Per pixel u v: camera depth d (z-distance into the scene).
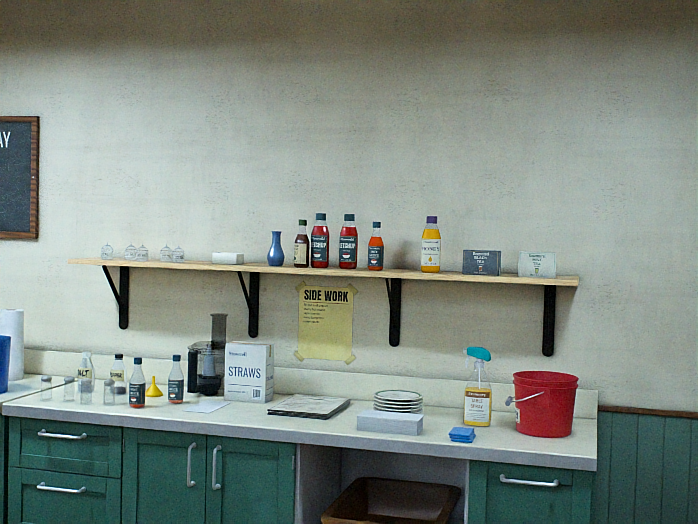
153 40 3.690
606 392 3.274
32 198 3.833
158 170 3.704
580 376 3.296
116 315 3.775
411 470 3.437
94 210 3.785
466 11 3.359
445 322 3.417
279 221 3.576
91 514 3.187
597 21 3.239
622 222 3.240
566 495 2.760
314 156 3.529
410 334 3.454
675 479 3.220
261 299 3.606
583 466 2.716
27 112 3.853
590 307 3.278
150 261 3.494
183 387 3.315
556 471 2.759
